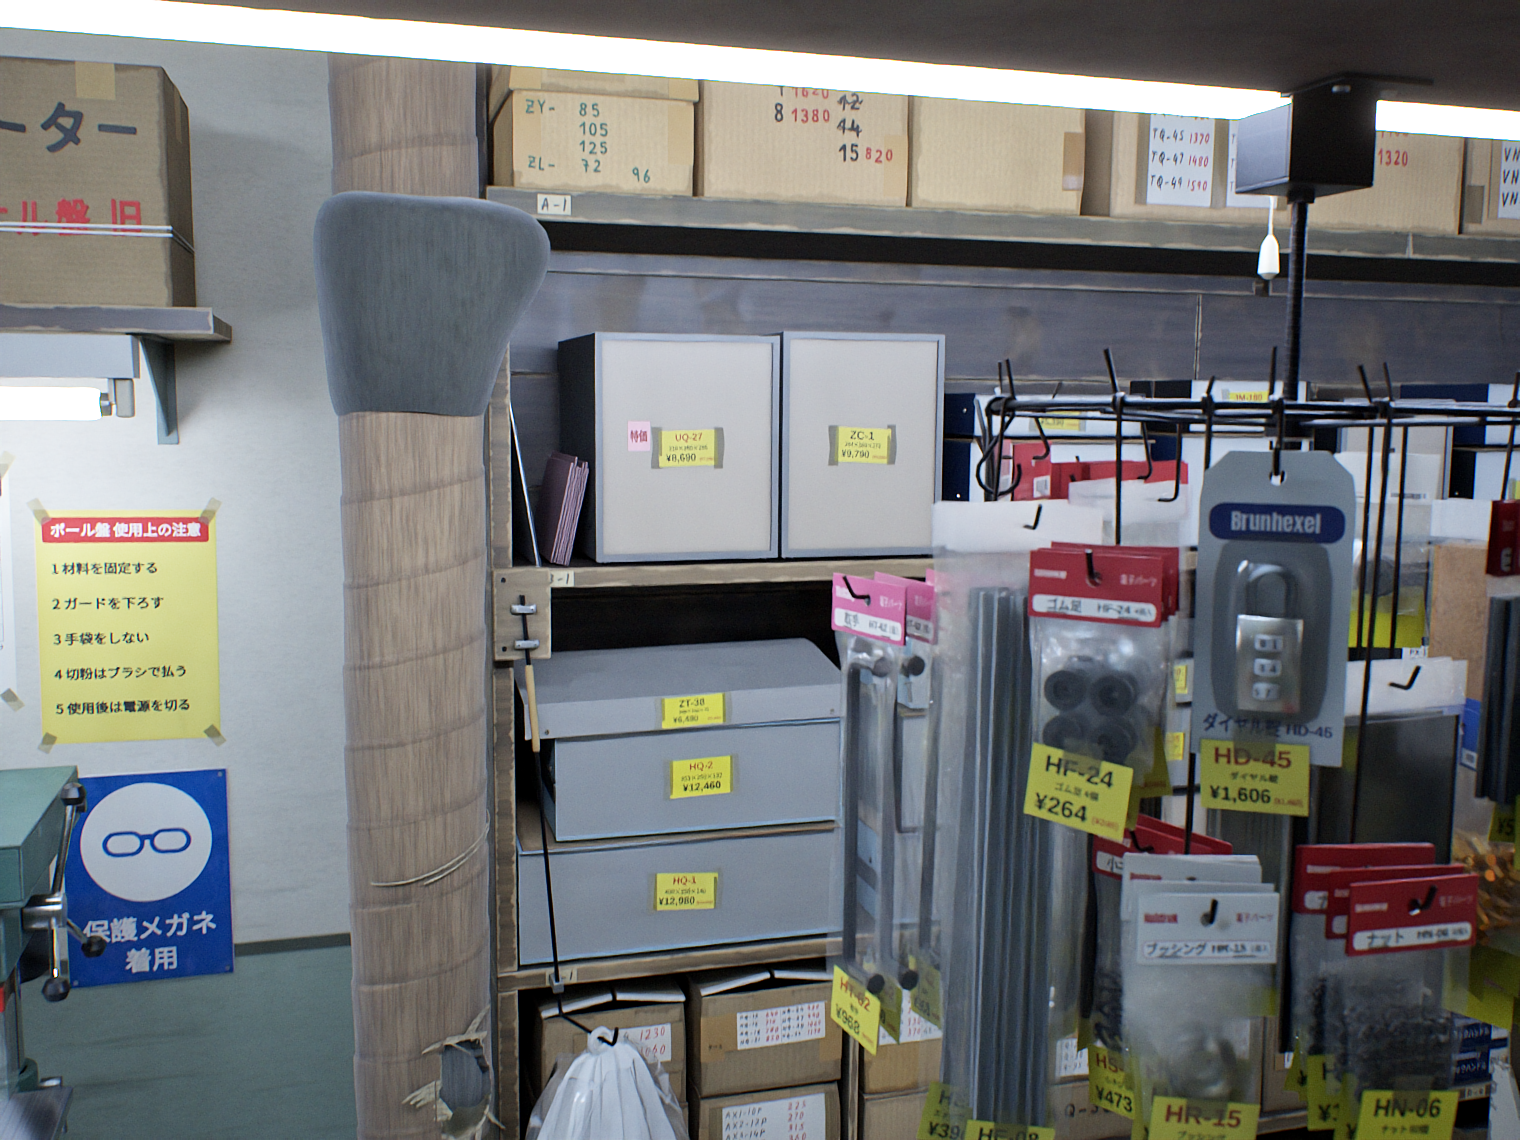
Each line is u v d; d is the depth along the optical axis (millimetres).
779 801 1719
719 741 1689
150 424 1763
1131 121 1736
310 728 1861
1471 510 1955
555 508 1657
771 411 1653
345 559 1441
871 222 1648
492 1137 1567
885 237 1678
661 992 1713
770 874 1723
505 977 1626
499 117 1655
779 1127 1758
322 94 1776
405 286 1361
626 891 1672
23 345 1473
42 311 1469
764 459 1657
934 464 1718
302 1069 1910
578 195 1548
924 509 1721
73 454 1742
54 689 1766
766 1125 1753
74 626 1764
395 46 790
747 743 1699
